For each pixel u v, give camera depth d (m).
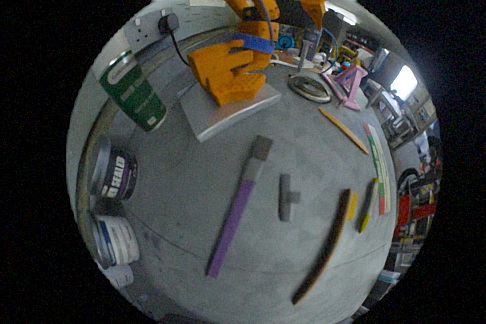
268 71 0.203
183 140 0.133
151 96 0.104
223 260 0.079
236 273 0.078
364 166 0.125
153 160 0.122
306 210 0.105
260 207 0.107
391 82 0.830
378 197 0.105
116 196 0.067
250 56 0.111
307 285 0.064
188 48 0.195
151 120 0.124
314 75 0.215
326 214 0.103
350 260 0.074
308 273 0.076
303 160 0.126
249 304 0.057
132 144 0.132
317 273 0.068
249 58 0.113
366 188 0.112
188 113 0.131
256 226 0.100
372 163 0.127
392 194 0.103
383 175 0.117
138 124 0.112
